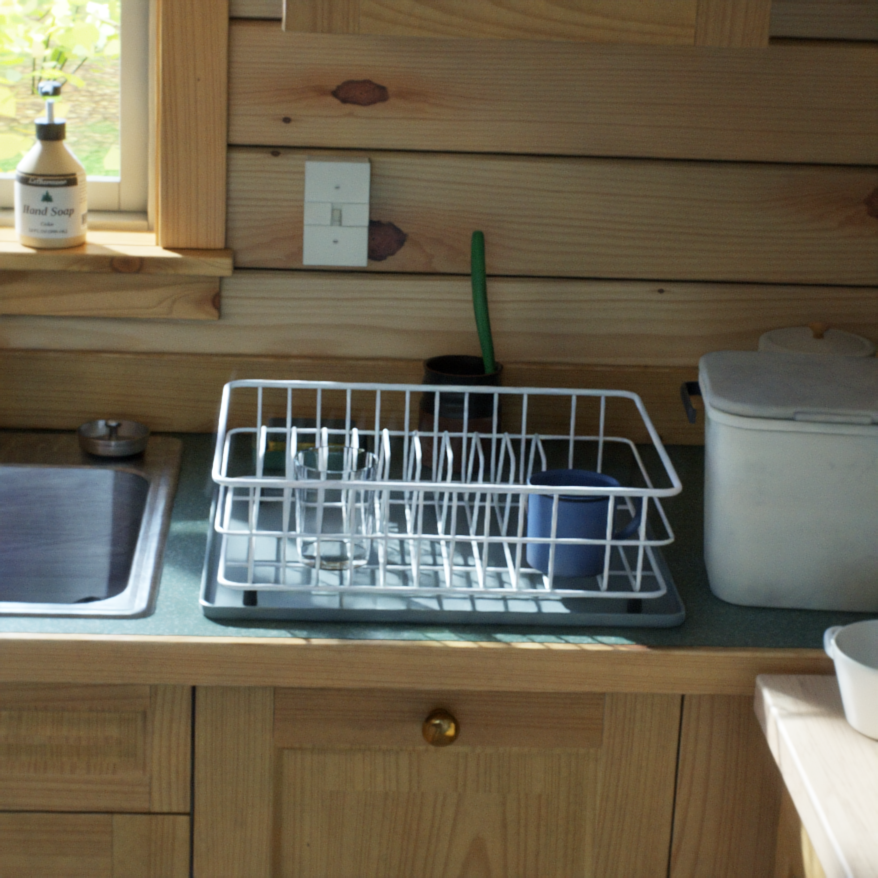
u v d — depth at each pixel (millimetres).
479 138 2491
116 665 1989
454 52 2461
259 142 2480
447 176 2502
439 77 2469
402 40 2454
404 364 2544
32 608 2034
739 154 2511
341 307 2540
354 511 2024
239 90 2462
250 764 2068
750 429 2052
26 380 2527
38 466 2423
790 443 2060
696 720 2077
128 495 2427
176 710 2048
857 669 1852
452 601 2093
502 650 2004
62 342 2536
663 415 2577
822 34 2476
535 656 2007
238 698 2048
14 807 2069
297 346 2551
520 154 2513
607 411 2572
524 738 2074
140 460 2451
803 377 2137
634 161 2511
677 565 2220
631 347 2572
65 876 2093
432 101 2476
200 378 2536
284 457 2438
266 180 2493
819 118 2503
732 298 2560
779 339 2452
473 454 2282
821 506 2081
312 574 2144
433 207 2511
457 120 2484
